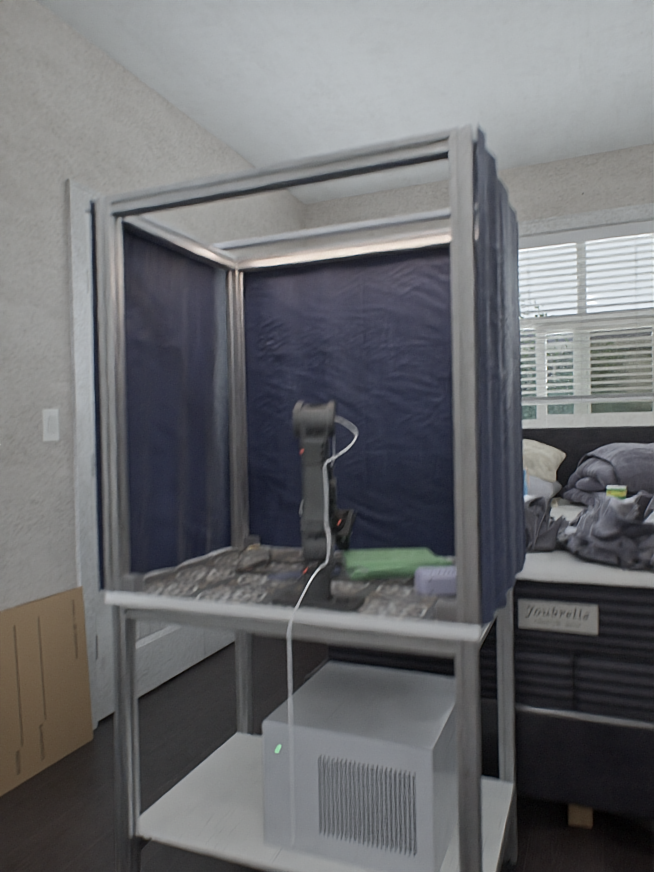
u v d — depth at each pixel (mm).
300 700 1560
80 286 2511
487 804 1590
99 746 2406
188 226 3200
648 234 3790
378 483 1877
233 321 1993
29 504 2291
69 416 2467
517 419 1600
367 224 1712
